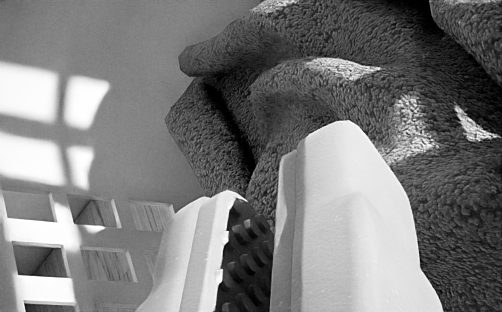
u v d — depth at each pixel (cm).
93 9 50.5
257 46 40.9
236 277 11.4
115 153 50.0
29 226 43.5
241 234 12.2
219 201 12.3
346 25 35.8
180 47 52.9
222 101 46.3
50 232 43.9
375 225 9.7
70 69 50.4
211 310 10.5
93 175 48.2
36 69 49.5
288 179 11.5
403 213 11.7
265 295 12.0
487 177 25.0
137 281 44.2
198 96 46.3
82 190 47.0
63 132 49.1
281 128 37.2
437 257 25.7
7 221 43.1
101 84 51.1
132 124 51.4
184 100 46.5
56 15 49.9
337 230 9.6
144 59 52.2
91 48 50.9
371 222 9.7
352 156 11.2
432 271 26.4
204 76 48.1
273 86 35.1
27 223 43.6
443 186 25.2
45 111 49.1
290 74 33.6
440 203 25.1
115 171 49.2
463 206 24.8
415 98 29.1
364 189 10.8
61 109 49.7
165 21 52.1
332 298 8.7
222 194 12.5
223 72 47.0
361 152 11.5
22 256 73.7
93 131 50.0
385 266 9.2
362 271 8.8
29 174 46.0
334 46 36.0
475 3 28.9
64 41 50.3
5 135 47.1
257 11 38.8
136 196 48.5
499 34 27.9
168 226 12.6
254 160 42.8
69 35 50.4
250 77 45.2
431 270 26.4
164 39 52.4
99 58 51.1
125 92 51.7
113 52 51.4
